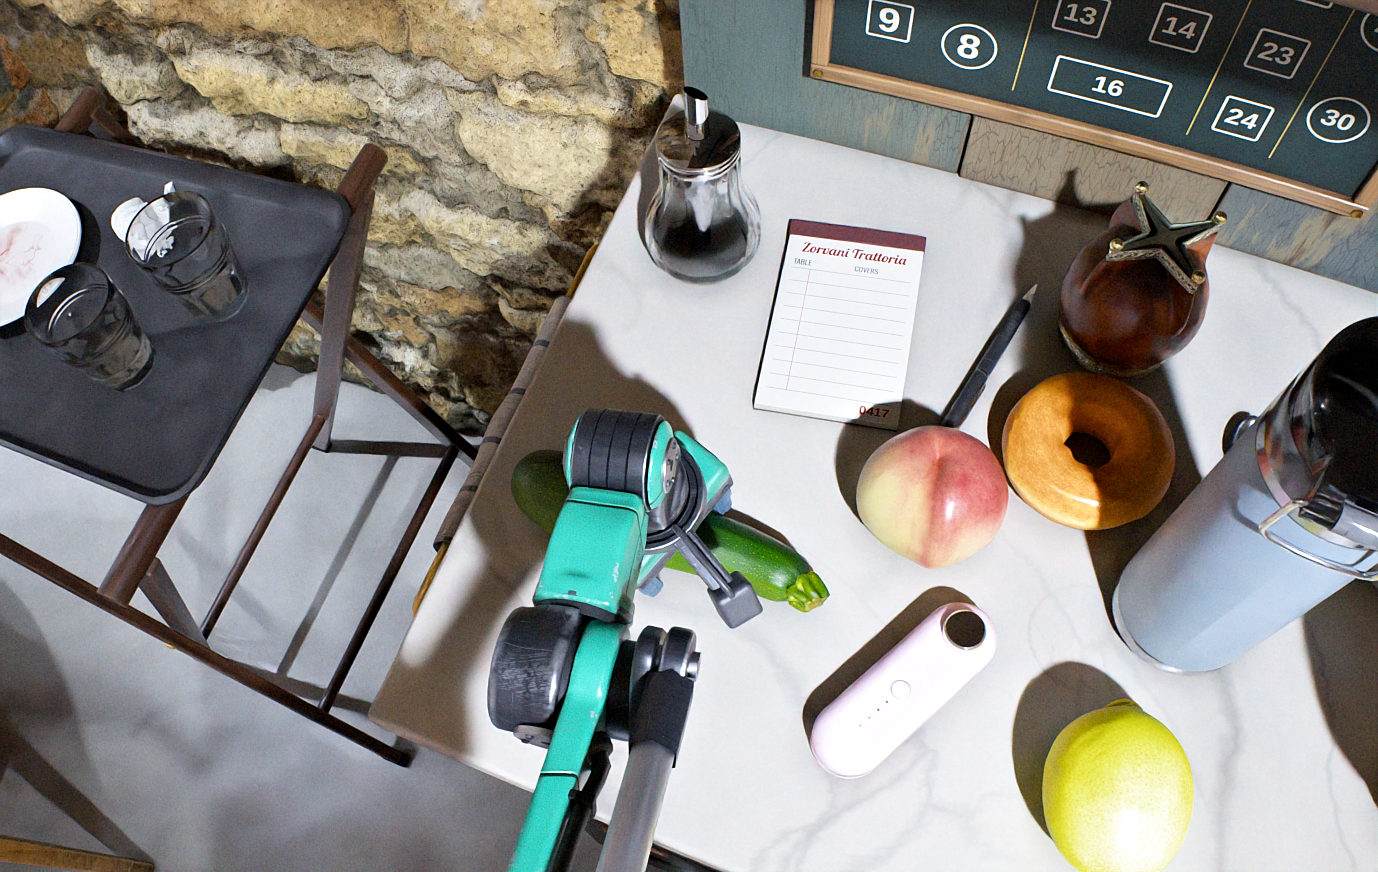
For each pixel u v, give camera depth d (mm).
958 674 566
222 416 871
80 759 1625
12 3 1104
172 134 1204
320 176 1207
